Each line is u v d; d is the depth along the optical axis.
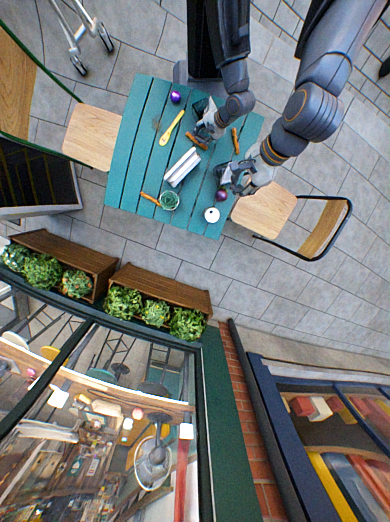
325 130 0.173
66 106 1.041
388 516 0.840
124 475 2.264
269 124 1.144
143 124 0.579
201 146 0.607
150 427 1.842
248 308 1.786
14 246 1.032
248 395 1.058
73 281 1.061
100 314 1.229
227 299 1.734
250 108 0.364
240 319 1.843
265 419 0.814
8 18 0.865
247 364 1.230
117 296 1.119
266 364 1.376
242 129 0.592
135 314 1.327
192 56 0.664
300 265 1.605
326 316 1.886
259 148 0.272
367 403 1.577
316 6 0.146
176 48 0.927
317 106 0.151
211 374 1.137
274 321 1.873
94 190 1.307
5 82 0.464
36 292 1.130
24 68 0.484
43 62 0.923
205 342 1.440
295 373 1.459
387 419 1.425
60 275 1.093
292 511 0.499
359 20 0.125
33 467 2.717
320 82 0.150
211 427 0.771
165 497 0.999
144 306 1.218
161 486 0.934
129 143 0.603
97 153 0.828
